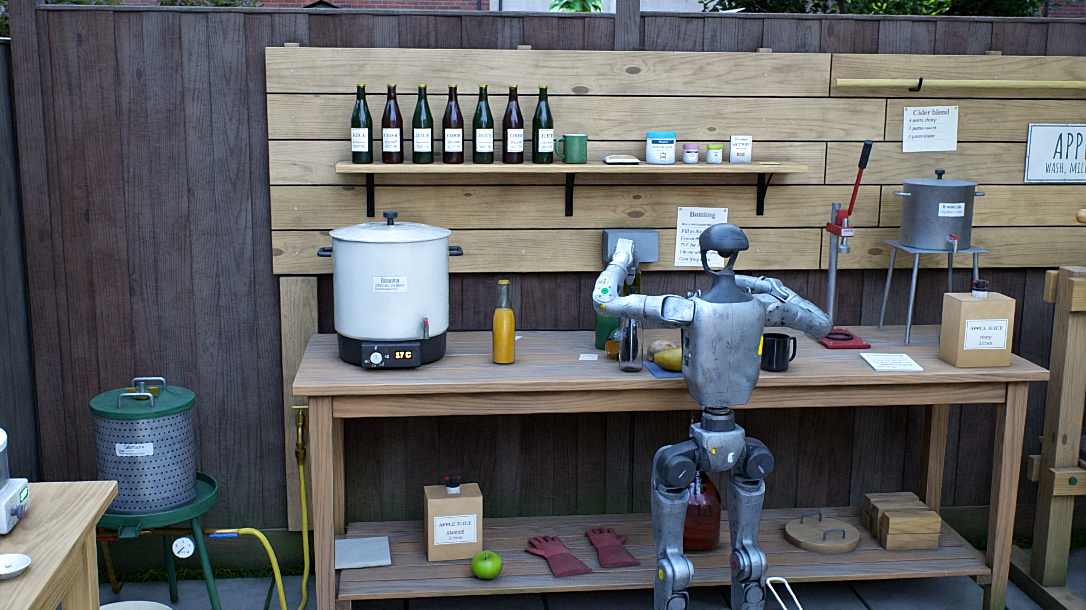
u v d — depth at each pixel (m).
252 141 3.813
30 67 3.682
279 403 3.990
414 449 4.067
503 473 4.126
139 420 3.299
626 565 3.624
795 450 4.231
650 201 3.938
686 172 3.750
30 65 3.681
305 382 3.270
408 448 4.064
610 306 3.133
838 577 3.579
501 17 3.824
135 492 3.337
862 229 4.038
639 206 3.937
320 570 3.394
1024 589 3.965
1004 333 3.501
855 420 4.227
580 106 3.851
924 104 3.977
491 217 3.889
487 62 3.791
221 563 4.069
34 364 3.920
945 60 3.956
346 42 3.780
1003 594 3.657
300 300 3.873
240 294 3.898
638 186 3.924
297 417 3.899
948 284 3.965
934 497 4.111
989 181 4.055
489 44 3.830
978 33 4.008
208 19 3.720
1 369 3.607
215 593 3.440
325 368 3.423
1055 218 4.108
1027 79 4.000
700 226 3.970
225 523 4.050
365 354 3.371
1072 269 3.681
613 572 3.583
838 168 3.987
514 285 4.000
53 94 3.717
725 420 3.171
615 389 3.341
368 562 3.596
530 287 4.001
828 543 3.740
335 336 3.822
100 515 2.359
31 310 3.826
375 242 3.332
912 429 4.259
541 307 4.019
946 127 3.998
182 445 3.395
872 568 3.630
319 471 3.333
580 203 3.913
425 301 3.412
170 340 3.902
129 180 3.794
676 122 3.896
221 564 4.069
